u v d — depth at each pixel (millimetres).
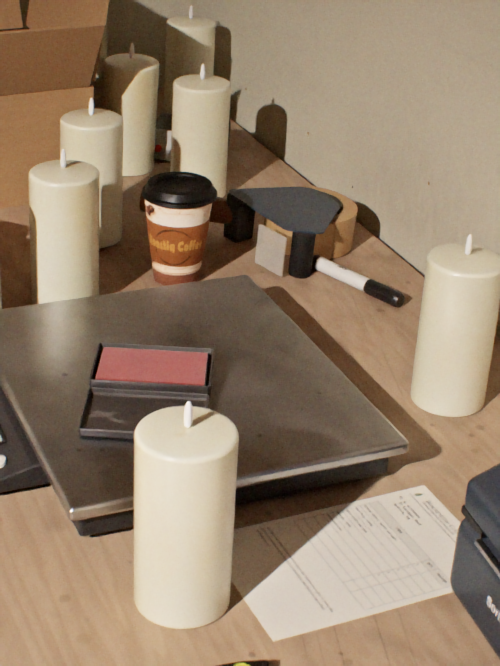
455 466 1200
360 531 1103
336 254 1587
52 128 1658
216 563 962
